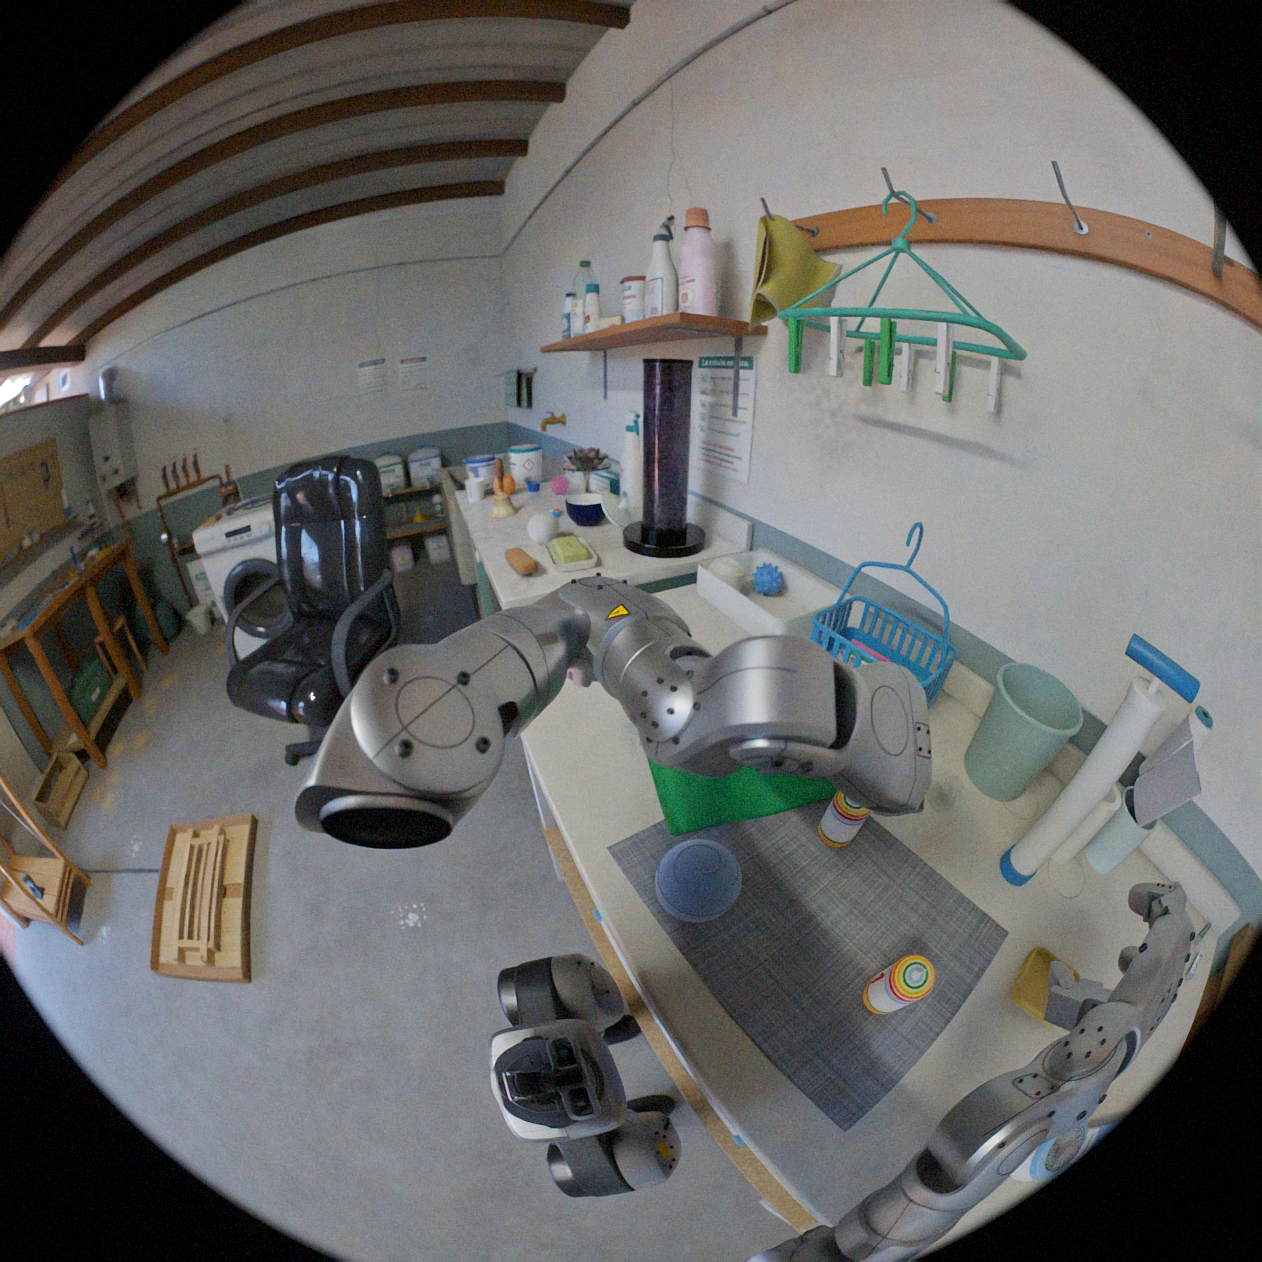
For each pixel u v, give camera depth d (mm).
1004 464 409
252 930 747
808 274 541
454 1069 574
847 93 299
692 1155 396
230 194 886
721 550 937
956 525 503
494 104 1096
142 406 1533
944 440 484
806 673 166
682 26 406
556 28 569
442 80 768
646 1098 541
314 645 1260
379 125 960
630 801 429
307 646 1250
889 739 187
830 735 162
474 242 2244
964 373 418
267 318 1833
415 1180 242
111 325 1034
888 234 406
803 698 161
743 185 605
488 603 1619
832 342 409
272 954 707
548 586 790
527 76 888
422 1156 320
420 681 167
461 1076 561
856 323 546
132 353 1288
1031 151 141
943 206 306
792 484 791
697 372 949
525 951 903
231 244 1340
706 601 800
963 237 310
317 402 2303
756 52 350
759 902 320
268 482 2354
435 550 3016
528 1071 204
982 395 406
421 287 2261
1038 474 366
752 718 161
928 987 179
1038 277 256
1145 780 196
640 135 784
